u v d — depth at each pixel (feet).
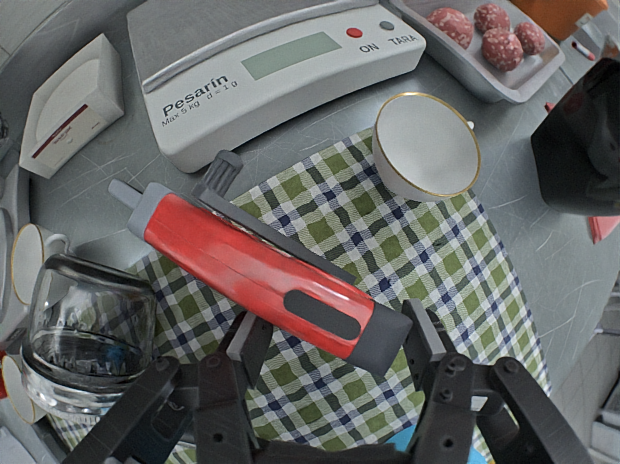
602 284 0.432
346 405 0.422
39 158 0.476
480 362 0.422
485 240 0.478
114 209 0.534
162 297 0.476
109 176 0.554
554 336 0.422
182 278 0.483
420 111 0.416
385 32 0.468
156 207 0.296
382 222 0.494
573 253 0.466
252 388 0.265
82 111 0.478
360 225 0.495
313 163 0.524
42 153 0.473
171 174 0.545
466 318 0.446
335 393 0.428
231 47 0.466
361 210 0.501
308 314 0.258
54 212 0.544
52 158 0.519
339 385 0.431
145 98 0.449
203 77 0.447
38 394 0.166
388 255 0.481
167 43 0.436
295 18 0.456
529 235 0.487
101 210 0.535
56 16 0.388
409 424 0.402
